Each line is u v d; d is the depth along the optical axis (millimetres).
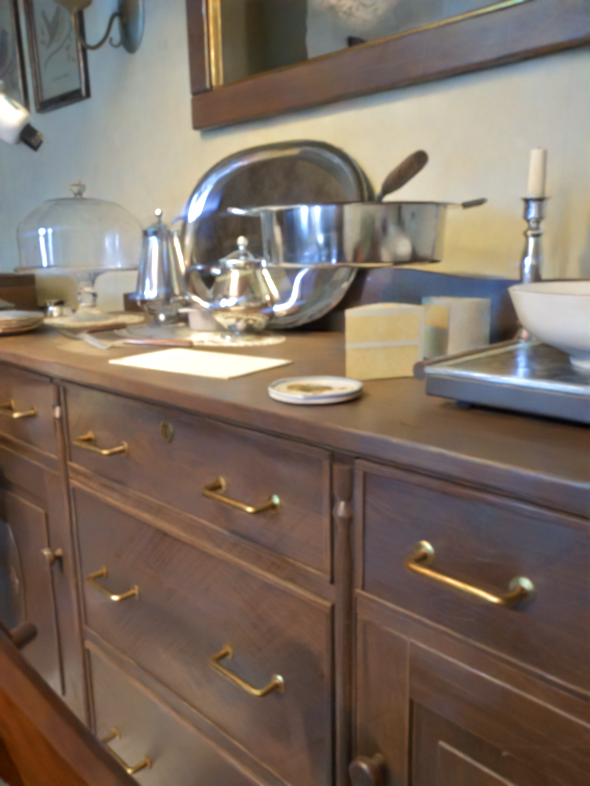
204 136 1471
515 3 924
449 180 1069
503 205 1013
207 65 1379
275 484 709
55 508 1125
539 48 908
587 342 580
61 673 1246
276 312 1137
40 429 1114
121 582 1000
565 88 923
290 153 1295
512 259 1017
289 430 644
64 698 1262
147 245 1312
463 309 853
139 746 1048
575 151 927
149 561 929
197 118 1427
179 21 1465
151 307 1326
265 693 745
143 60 1579
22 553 1275
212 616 839
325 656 693
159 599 927
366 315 778
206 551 817
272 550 732
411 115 1098
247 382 798
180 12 1458
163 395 790
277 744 786
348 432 590
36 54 1903
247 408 684
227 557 788
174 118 1535
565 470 470
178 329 1326
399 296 1125
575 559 485
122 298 1827
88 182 1848
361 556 633
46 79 1899
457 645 576
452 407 656
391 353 797
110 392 929
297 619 721
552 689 518
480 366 651
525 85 961
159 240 1287
